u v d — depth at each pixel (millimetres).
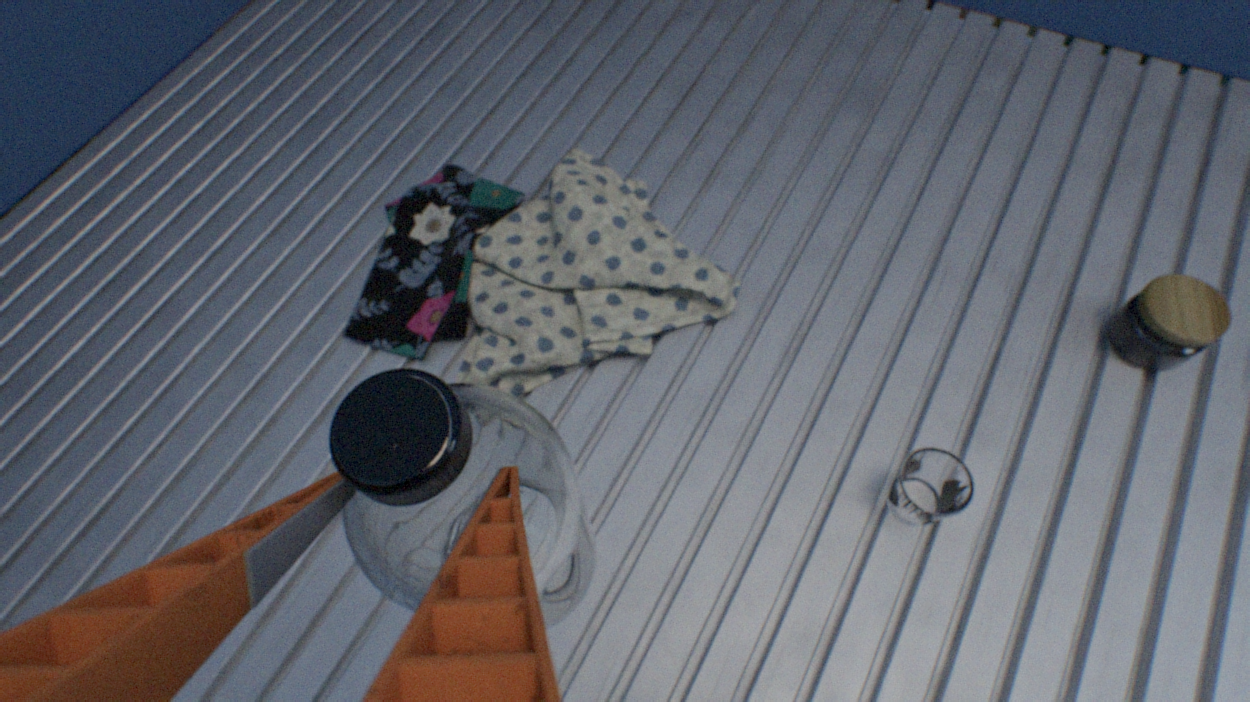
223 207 732
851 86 731
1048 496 514
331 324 643
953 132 688
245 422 602
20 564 558
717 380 582
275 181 736
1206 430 527
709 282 590
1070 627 472
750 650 482
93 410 620
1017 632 484
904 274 615
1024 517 509
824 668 473
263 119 783
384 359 620
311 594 527
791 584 512
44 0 702
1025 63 724
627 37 796
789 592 509
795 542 514
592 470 554
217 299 668
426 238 672
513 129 753
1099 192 653
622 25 807
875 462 537
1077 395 549
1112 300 599
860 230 642
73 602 108
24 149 740
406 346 618
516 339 580
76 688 88
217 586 119
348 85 798
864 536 523
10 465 609
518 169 725
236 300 665
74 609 106
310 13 869
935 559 500
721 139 710
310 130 768
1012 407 549
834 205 658
